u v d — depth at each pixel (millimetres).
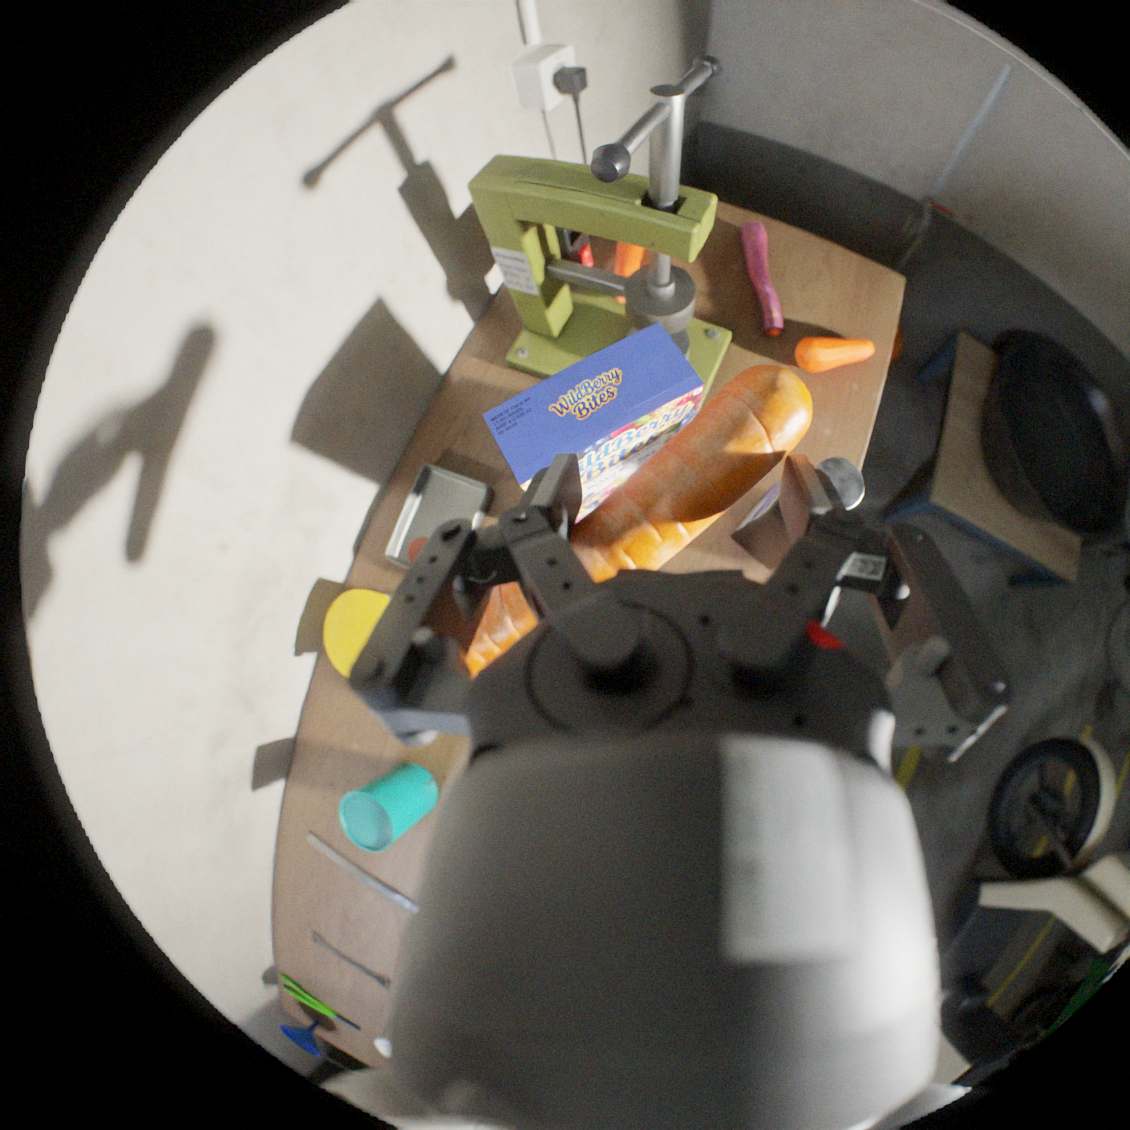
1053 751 982
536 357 474
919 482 1308
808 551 95
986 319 1014
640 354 279
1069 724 1195
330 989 368
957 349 1084
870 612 1252
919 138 615
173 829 221
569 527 145
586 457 285
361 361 357
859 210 906
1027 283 810
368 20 100
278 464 309
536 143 405
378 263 313
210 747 290
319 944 380
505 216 294
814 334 502
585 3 260
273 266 215
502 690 76
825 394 490
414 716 81
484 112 301
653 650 83
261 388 260
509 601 144
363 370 365
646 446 329
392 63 169
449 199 346
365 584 457
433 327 434
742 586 95
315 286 263
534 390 275
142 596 196
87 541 133
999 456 919
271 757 393
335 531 418
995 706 65
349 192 237
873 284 516
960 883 1120
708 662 79
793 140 783
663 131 195
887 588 113
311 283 258
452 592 103
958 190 691
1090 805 734
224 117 76
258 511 304
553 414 273
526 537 110
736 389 141
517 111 339
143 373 148
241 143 115
